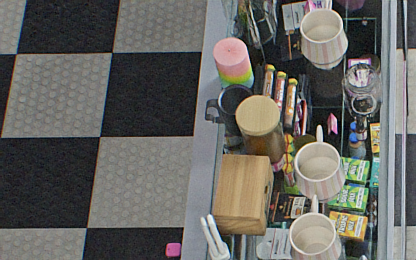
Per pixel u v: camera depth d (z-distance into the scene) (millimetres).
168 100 3484
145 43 3582
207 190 2252
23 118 3480
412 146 3372
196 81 3510
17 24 3638
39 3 3672
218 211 2143
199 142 2302
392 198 2225
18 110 3493
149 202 3330
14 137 3451
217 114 2329
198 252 2193
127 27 3613
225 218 2149
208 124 2320
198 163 2280
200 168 2275
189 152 3399
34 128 3462
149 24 3614
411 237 3241
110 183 3365
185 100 3481
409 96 3450
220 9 2446
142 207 3324
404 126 3065
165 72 3530
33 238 3296
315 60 2325
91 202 3339
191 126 3439
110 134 3440
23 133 3456
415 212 3275
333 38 2279
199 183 2260
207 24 2430
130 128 3446
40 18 3645
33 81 3538
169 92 3497
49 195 3356
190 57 3551
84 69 3549
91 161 3401
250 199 2151
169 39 3585
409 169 3339
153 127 3444
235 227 2180
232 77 2296
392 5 2430
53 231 3303
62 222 3315
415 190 3307
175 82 3512
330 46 2291
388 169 2254
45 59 3573
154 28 3606
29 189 3369
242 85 2258
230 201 2151
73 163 3401
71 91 3515
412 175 3329
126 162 3394
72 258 3261
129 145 3420
